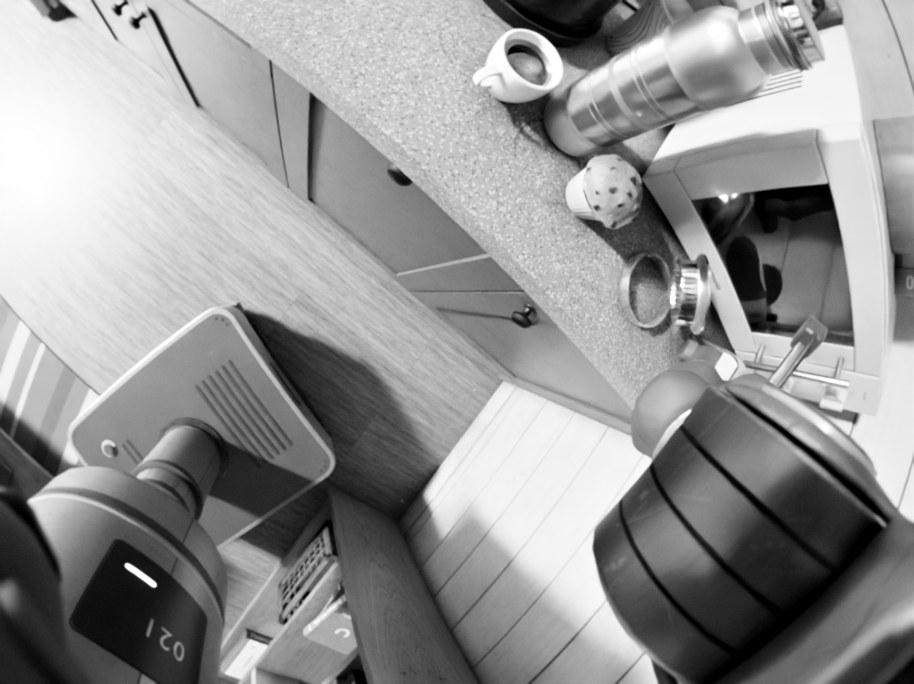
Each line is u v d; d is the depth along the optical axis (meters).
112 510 0.285
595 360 0.434
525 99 0.284
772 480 0.061
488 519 1.019
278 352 1.084
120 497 0.314
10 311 0.639
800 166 0.215
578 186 0.325
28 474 0.630
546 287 0.361
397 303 1.216
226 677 1.030
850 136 0.156
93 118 0.675
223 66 0.412
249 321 0.967
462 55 0.287
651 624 0.069
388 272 1.015
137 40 0.465
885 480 0.330
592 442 0.924
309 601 0.836
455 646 0.743
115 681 0.131
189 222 0.905
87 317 0.797
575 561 0.730
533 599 0.736
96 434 0.648
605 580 0.086
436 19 0.270
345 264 1.128
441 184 0.303
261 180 0.976
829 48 0.203
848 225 0.213
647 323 0.431
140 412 0.701
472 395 1.381
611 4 0.257
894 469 0.323
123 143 0.752
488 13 0.288
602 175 0.293
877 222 0.184
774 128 0.234
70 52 0.541
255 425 0.829
